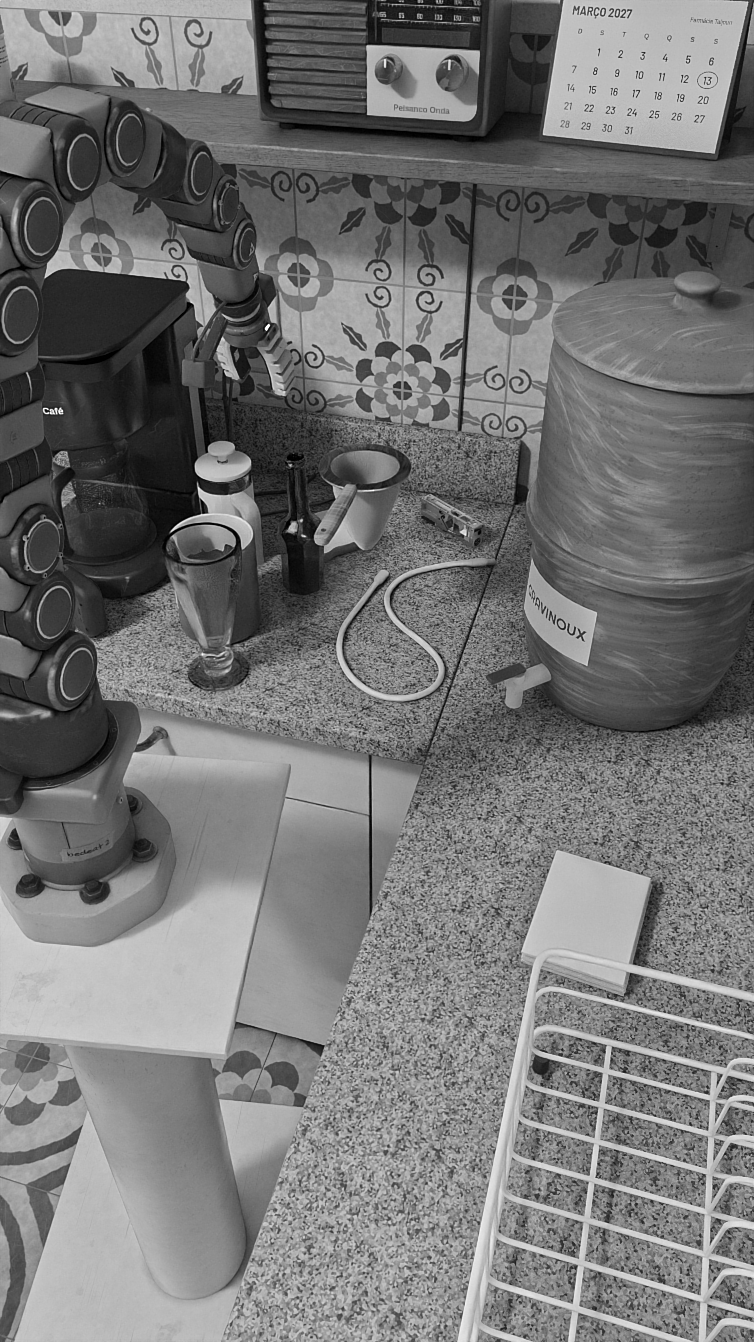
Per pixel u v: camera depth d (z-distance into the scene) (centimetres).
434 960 95.2
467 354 143.6
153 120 73.9
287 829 138.8
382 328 144.7
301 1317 73.2
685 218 125.0
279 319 148.2
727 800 109.9
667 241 127.2
